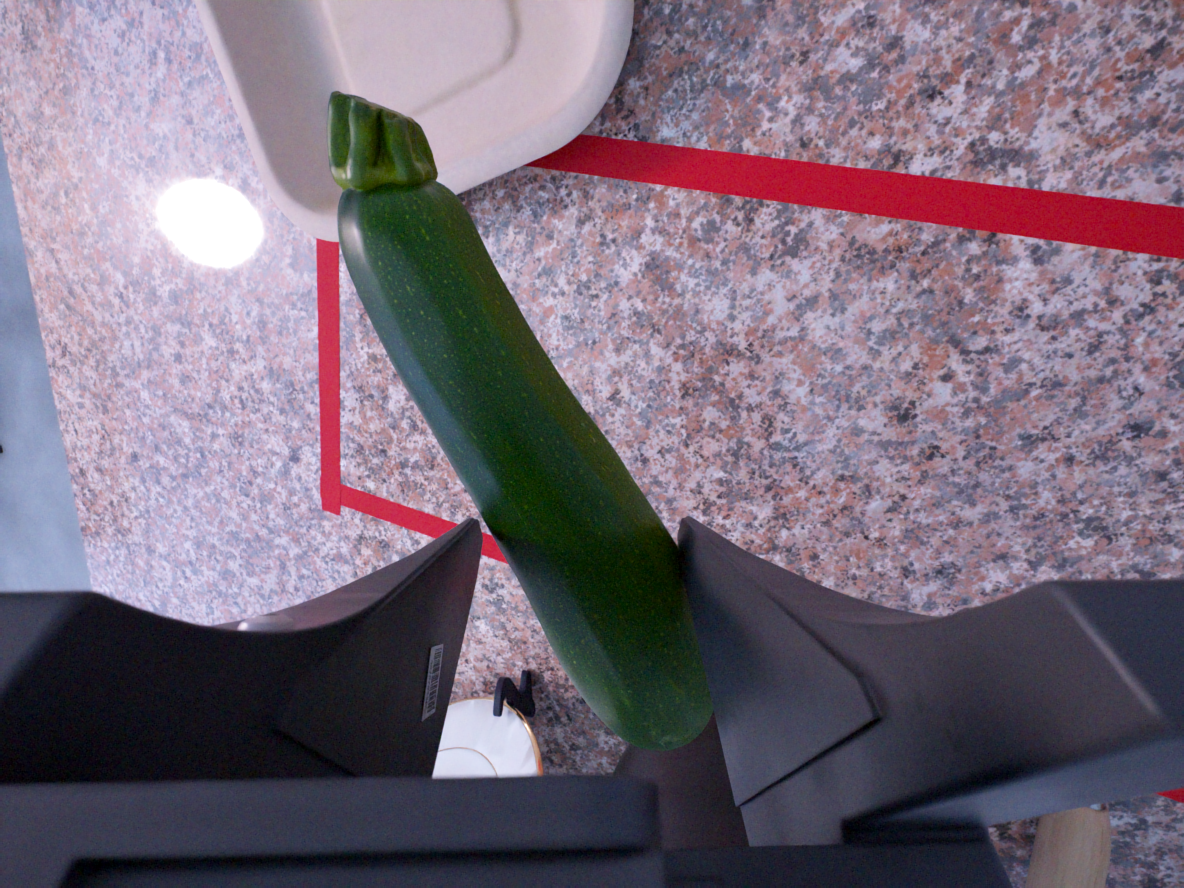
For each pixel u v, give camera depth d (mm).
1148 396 229
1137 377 229
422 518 383
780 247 259
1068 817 272
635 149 267
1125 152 210
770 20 234
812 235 253
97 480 501
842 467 279
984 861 63
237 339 392
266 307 374
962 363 248
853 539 288
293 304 366
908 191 236
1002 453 253
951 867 63
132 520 501
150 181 376
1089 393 236
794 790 80
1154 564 246
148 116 360
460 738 369
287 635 57
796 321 266
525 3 263
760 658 89
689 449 303
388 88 296
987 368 245
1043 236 225
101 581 550
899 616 68
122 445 473
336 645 68
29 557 2269
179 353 416
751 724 95
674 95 255
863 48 227
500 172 262
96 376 457
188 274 389
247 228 360
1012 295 234
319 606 78
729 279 270
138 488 484
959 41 216
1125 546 248
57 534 2142
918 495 271
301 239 348
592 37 245
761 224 259
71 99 378
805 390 274
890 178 237
